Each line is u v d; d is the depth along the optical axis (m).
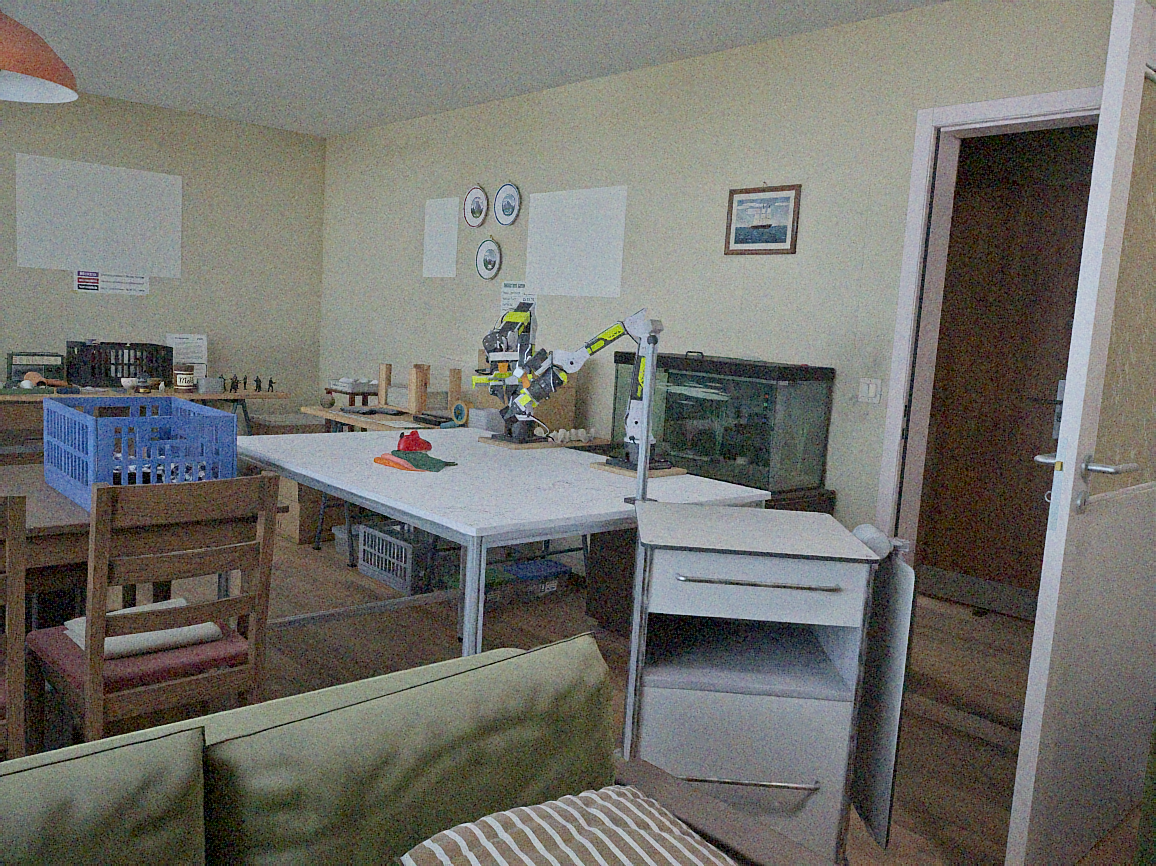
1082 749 2.291
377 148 5.894
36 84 2.501
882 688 1.967
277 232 6.262
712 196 3.900
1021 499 4.452
